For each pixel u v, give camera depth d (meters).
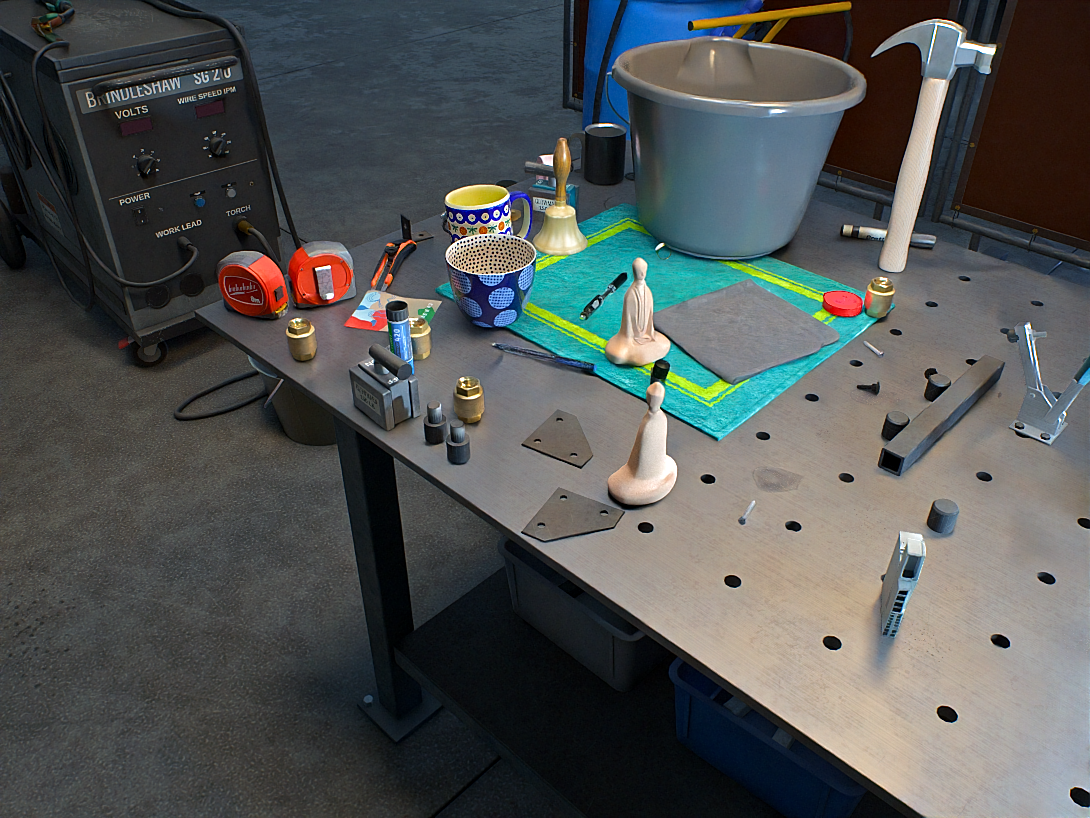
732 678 0.764
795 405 1.072
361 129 4.303
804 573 0.859
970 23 2.519
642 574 0.858
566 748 1.441
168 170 2.402
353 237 3.386
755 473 0.974
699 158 1.240
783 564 0.868
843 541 0.893
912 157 1.239
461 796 1.609
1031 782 0.688
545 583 1.503
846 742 0.715
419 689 1.722
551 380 1.114
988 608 0.824
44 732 1.712
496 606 1.674
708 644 0.792
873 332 1.203
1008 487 0.956
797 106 1.166
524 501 0.939
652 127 1.263
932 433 0.993
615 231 1.436
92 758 1.669
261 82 4.879
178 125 2.369
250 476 2.300
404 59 5.220
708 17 2.620
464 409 1.029
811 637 0.798
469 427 1.039
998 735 0.720
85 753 1.677
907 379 1.115
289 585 2.007
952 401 1.035
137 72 2.247
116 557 2.075
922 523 0.913
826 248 1.398
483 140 4.187
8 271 3.173
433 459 0.993
